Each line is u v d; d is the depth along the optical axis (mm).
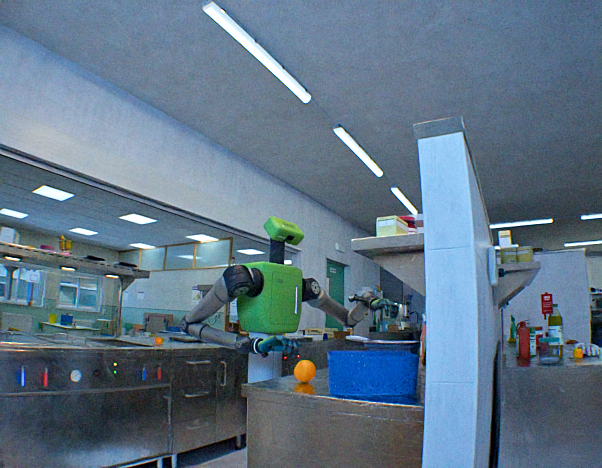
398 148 3803
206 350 2429
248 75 2660
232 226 3850
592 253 8959
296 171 4510
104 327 9237
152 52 2336
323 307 1844
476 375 749
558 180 4305
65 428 1504
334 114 3204
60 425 1485
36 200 5631
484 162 3989
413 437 840
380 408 900
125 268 2294
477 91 2700
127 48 2266
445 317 815
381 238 1042
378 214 6199
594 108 2664
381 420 891
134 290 9613
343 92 2865
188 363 2270
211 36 2220
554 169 3991
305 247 5220
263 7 1982
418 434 836
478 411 783
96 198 5569
